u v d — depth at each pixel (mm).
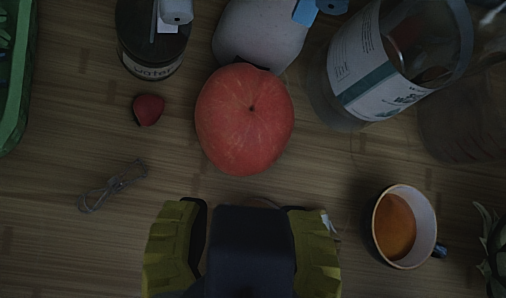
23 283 394
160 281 172
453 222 499
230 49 414
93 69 428
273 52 394
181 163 437
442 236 494
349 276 464
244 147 382
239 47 402
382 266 473
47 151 411
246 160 388
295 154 465
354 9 493
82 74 426
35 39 408
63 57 423
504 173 522
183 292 160
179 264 182
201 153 443
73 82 423
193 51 453
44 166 409
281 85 399
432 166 501
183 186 435
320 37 487
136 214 422
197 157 442
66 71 423
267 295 125
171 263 181
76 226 409
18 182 402
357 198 476
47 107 415
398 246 449
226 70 389
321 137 474
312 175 467
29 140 408
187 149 440
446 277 489
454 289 490
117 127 427
